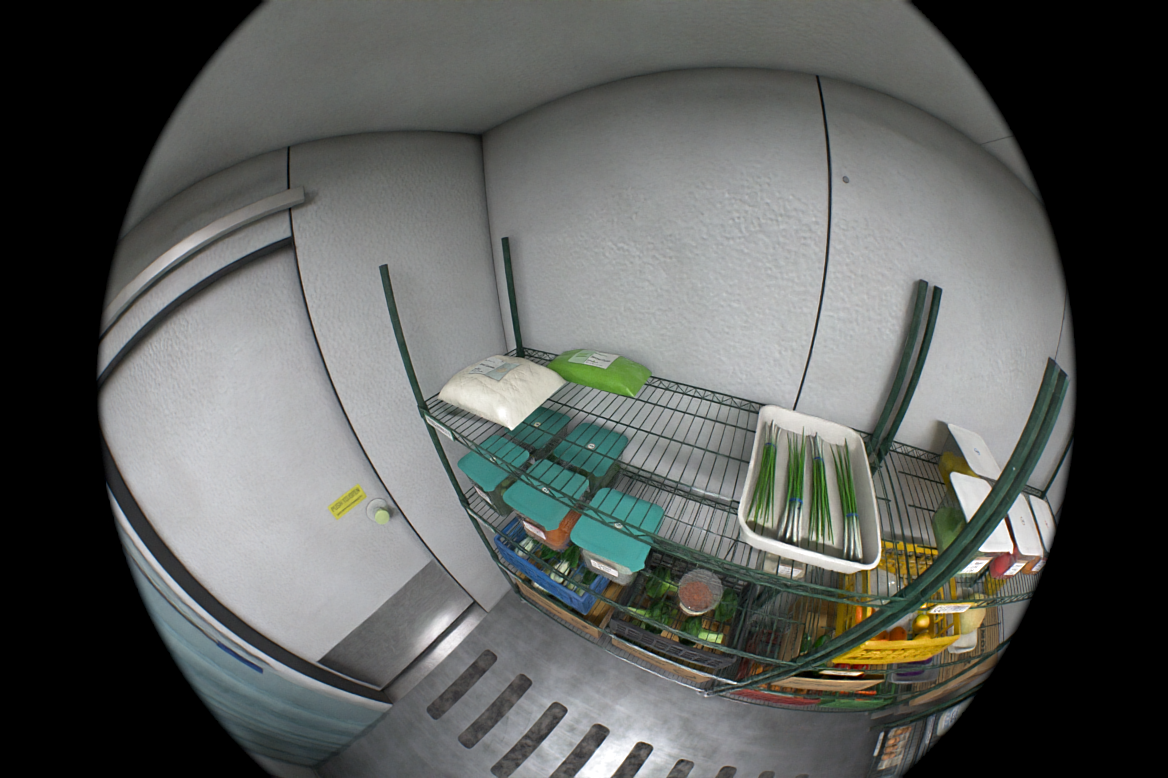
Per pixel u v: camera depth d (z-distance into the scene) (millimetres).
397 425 795
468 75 356
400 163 564
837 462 433
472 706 819
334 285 530
